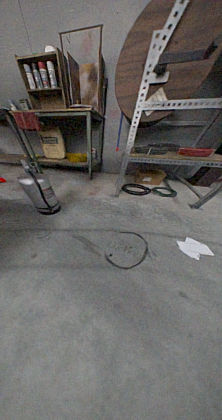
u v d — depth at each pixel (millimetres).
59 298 405
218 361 297
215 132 1163
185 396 255
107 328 344
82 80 1100
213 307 392
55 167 2088
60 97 1257
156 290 432
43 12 872
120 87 536
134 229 718
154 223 773
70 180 1495
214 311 383
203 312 380
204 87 958
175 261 536
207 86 950
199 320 363
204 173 1401
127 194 1160
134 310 381
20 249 576
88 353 303
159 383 268
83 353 303
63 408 241
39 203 700
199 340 327
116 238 651
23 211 864
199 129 1177
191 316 371
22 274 472
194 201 1058
